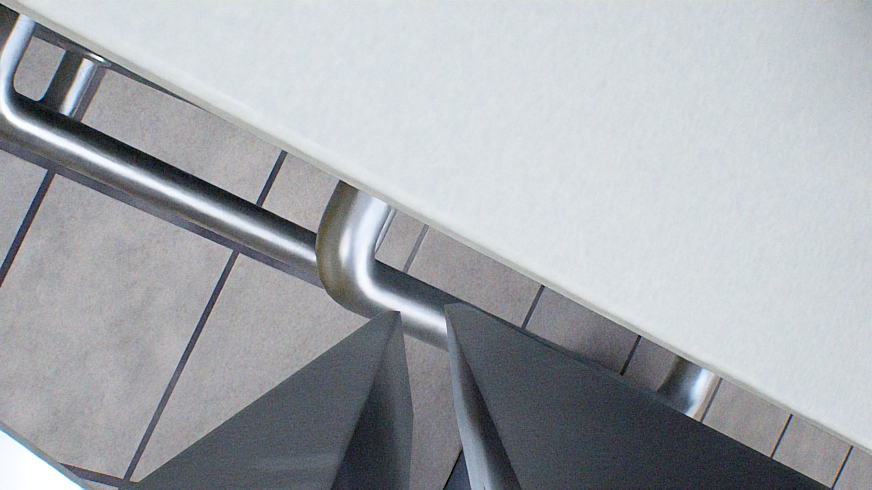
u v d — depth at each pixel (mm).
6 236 1294
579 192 433
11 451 347
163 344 1444
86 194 1334
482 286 1726
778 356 535
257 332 1519
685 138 458
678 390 742
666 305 479
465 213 403
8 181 1278
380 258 1603
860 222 544
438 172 392
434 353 1707
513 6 391
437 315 597
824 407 569
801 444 2343
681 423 120
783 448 2310
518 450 119
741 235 495
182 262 1429
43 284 1333
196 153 1400
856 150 527
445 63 381
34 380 1359
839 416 579
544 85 408
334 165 369
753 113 478
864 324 570
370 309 574
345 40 357
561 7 403
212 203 768
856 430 592
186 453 125
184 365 1470
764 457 113
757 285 511
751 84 472
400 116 376
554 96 412
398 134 378
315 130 359
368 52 363
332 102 360
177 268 1427
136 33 318
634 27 426
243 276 1484
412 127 380
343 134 366
